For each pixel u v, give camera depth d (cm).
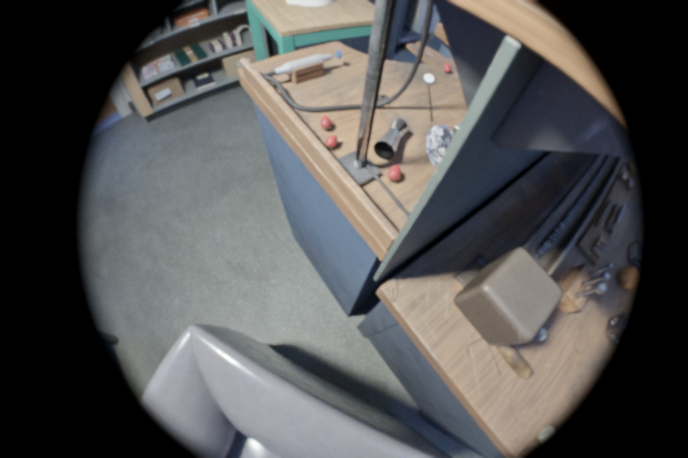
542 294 31.5
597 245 57.9
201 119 175.2
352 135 49.7
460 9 16.5
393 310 50.2
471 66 18.5
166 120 171.9
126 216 132.2
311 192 60.8
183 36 158.2
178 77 180.1
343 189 39.7
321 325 118.6
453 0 12.2
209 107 182.3
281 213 145.0
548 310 30.5
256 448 56.8
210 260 127.0
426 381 65.4
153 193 141.6
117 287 112.9
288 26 64.7
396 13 195.0
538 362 45.5
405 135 51.4
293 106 51.0
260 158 162.8
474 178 30.2
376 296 128.2
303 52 63.5
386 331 73.1
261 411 44.0
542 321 29.9
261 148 167.0
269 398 44.4
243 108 184.8
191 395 44.9
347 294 90.2
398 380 101.5
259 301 120.5
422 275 52.0
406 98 57.8
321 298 124.7
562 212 50.5
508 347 41.3
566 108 14.5
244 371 45.9
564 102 14.4
